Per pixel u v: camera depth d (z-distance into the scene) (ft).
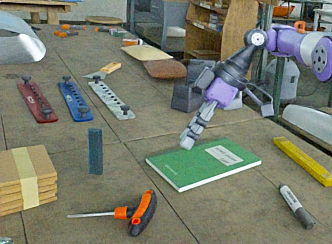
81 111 3.016
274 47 2.107
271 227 2.115
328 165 2.967
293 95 11.989
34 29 5.915
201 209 2.172
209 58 14.546
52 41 5.362
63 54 4.807
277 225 2.141
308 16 25.280
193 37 15.370
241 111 3.826
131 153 2.675
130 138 2.879
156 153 2.719
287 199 2.345
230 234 2.003
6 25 4.185
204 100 3.755
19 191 1.874
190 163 2.584
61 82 3.756
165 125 3.211
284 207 2.323
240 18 13.147
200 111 2.126
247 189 2.453
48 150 2.515
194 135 1.957
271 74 11.569
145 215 1.913
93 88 3.737
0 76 3.696
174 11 14.922
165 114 3.442
